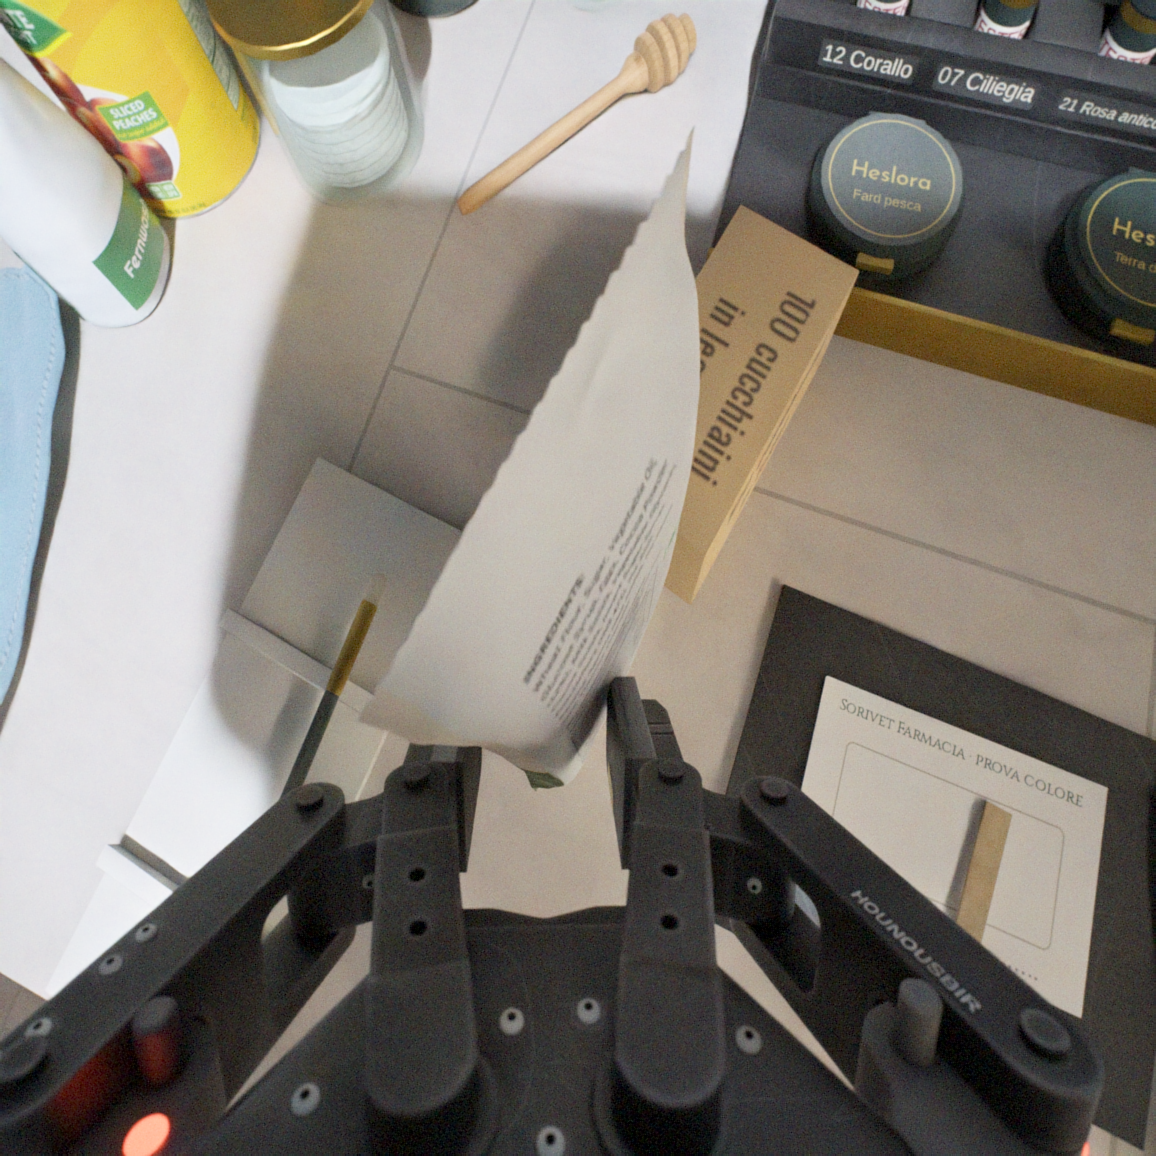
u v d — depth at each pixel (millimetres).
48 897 258
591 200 321
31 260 285
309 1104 72
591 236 315
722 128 325
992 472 269
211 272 329
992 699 244
